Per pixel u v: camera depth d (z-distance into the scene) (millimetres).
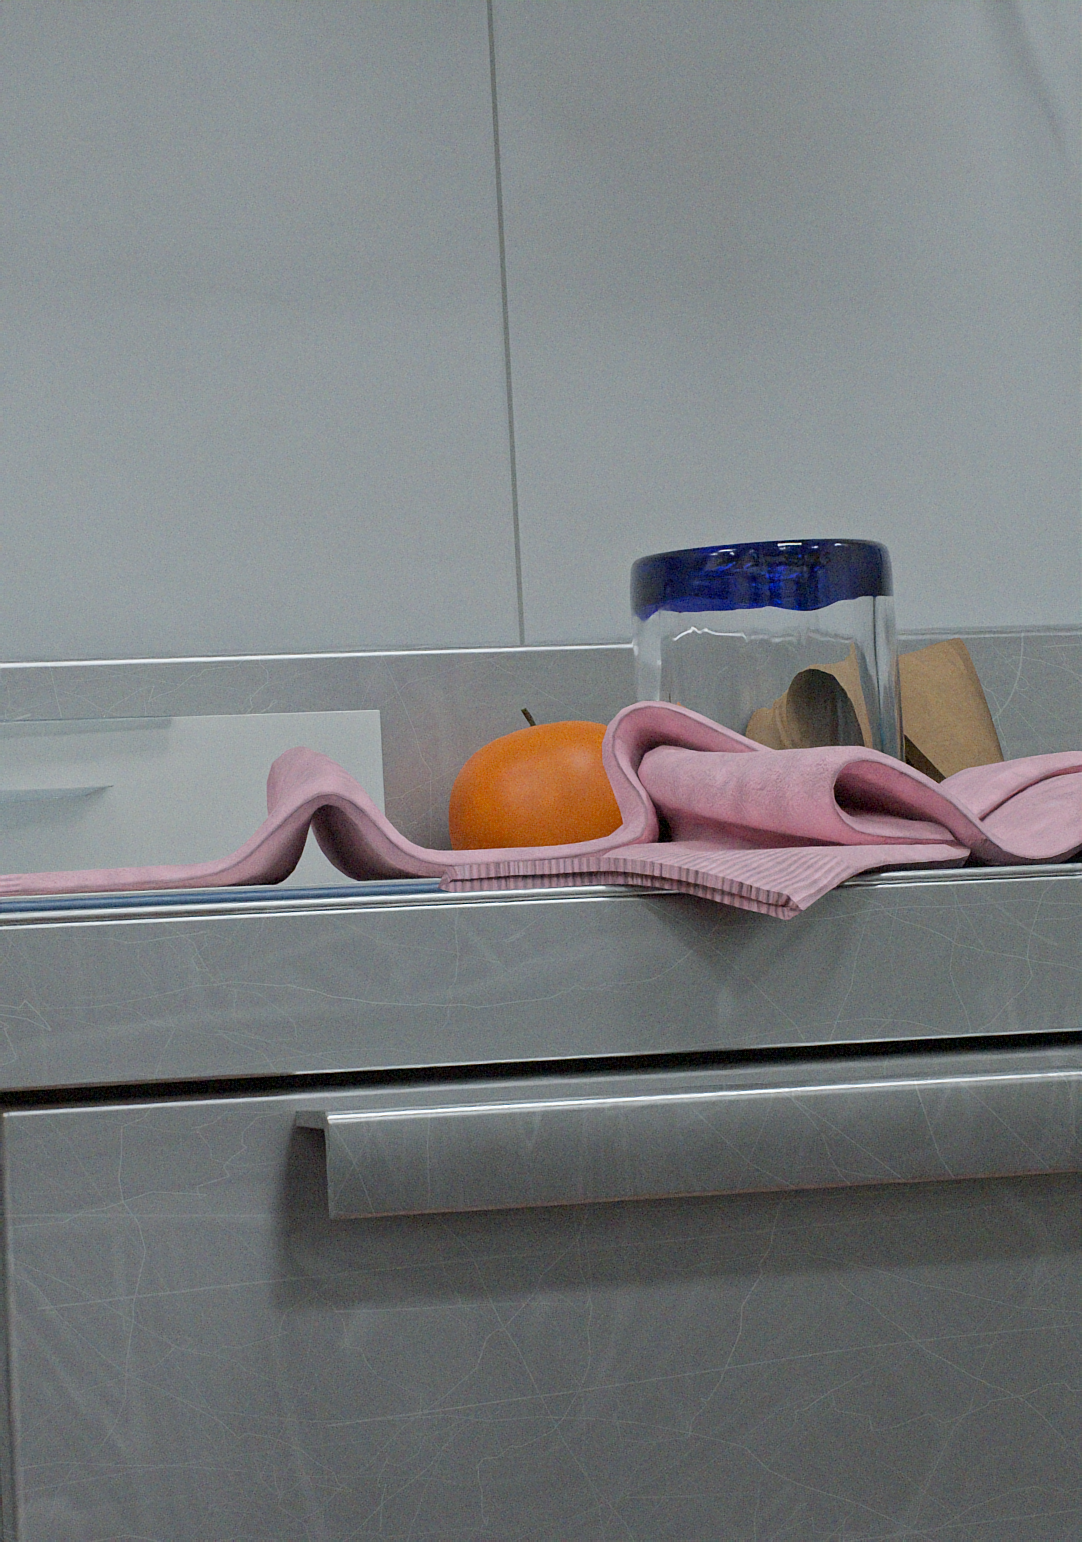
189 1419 1032
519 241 1688
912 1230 1081
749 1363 1068
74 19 1648
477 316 1682
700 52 1710
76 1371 1026
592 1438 1057
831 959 1070
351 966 1040
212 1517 1033
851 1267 1076
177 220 1654
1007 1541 1083
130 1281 1031
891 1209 1079
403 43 1680
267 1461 1037
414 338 1675
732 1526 1065
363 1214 1011
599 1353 1059
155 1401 1031
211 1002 1031
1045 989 1084
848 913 1072
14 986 1019
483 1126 1019
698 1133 1032
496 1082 1056
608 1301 1060
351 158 1672
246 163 1662
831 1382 1073
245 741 1499
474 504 1678
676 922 1061
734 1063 1073
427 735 1650
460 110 1684
